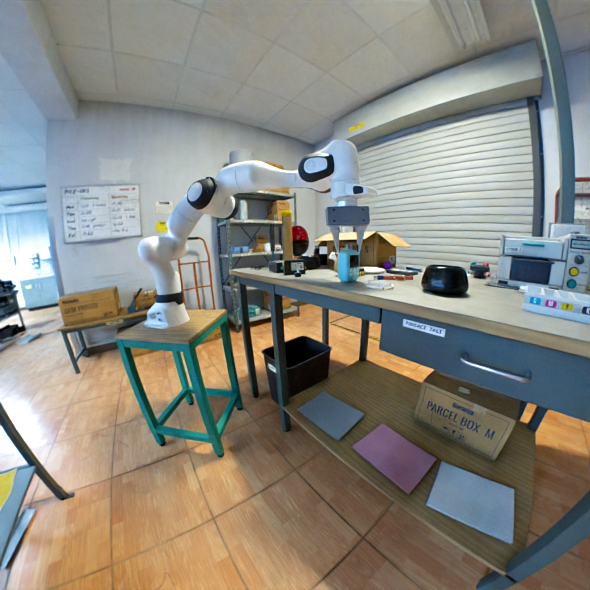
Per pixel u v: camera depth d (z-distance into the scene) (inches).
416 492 19.67
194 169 82.67
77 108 45.58
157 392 50.45
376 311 18.91
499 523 12.92
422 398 30.68
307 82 63.46
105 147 57.10
